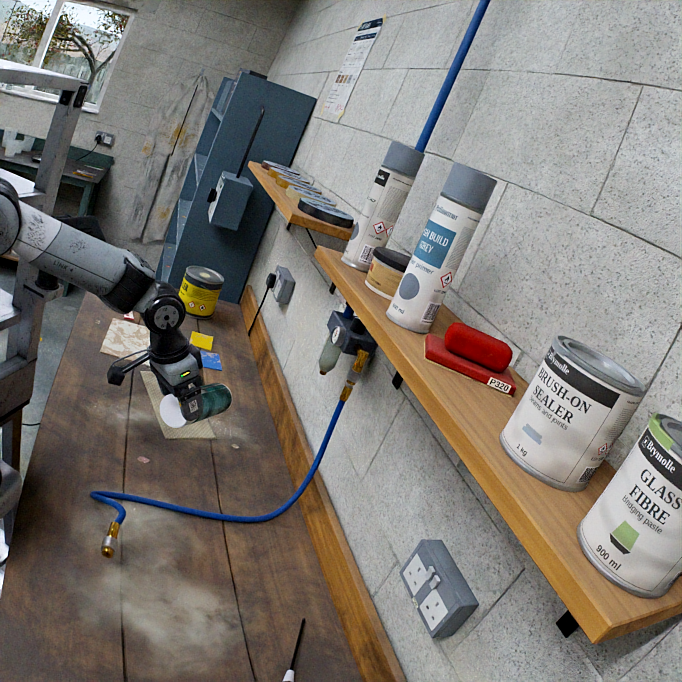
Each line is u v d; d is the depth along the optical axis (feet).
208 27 11.565
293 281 5.901
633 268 2.004
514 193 2.843
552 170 2.585
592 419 1.446
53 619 2.229
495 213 2.967
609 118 2.249
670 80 1.902
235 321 7.010
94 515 3.094
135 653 2.305
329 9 8.441
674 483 1.055
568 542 1.258
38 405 7.804
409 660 2.613
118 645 2.300
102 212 12.897
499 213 2.933
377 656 2.679
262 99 6.927
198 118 12.455
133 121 12.105
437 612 2.345
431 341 2.226
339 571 3.321
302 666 2.692
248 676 2.483
